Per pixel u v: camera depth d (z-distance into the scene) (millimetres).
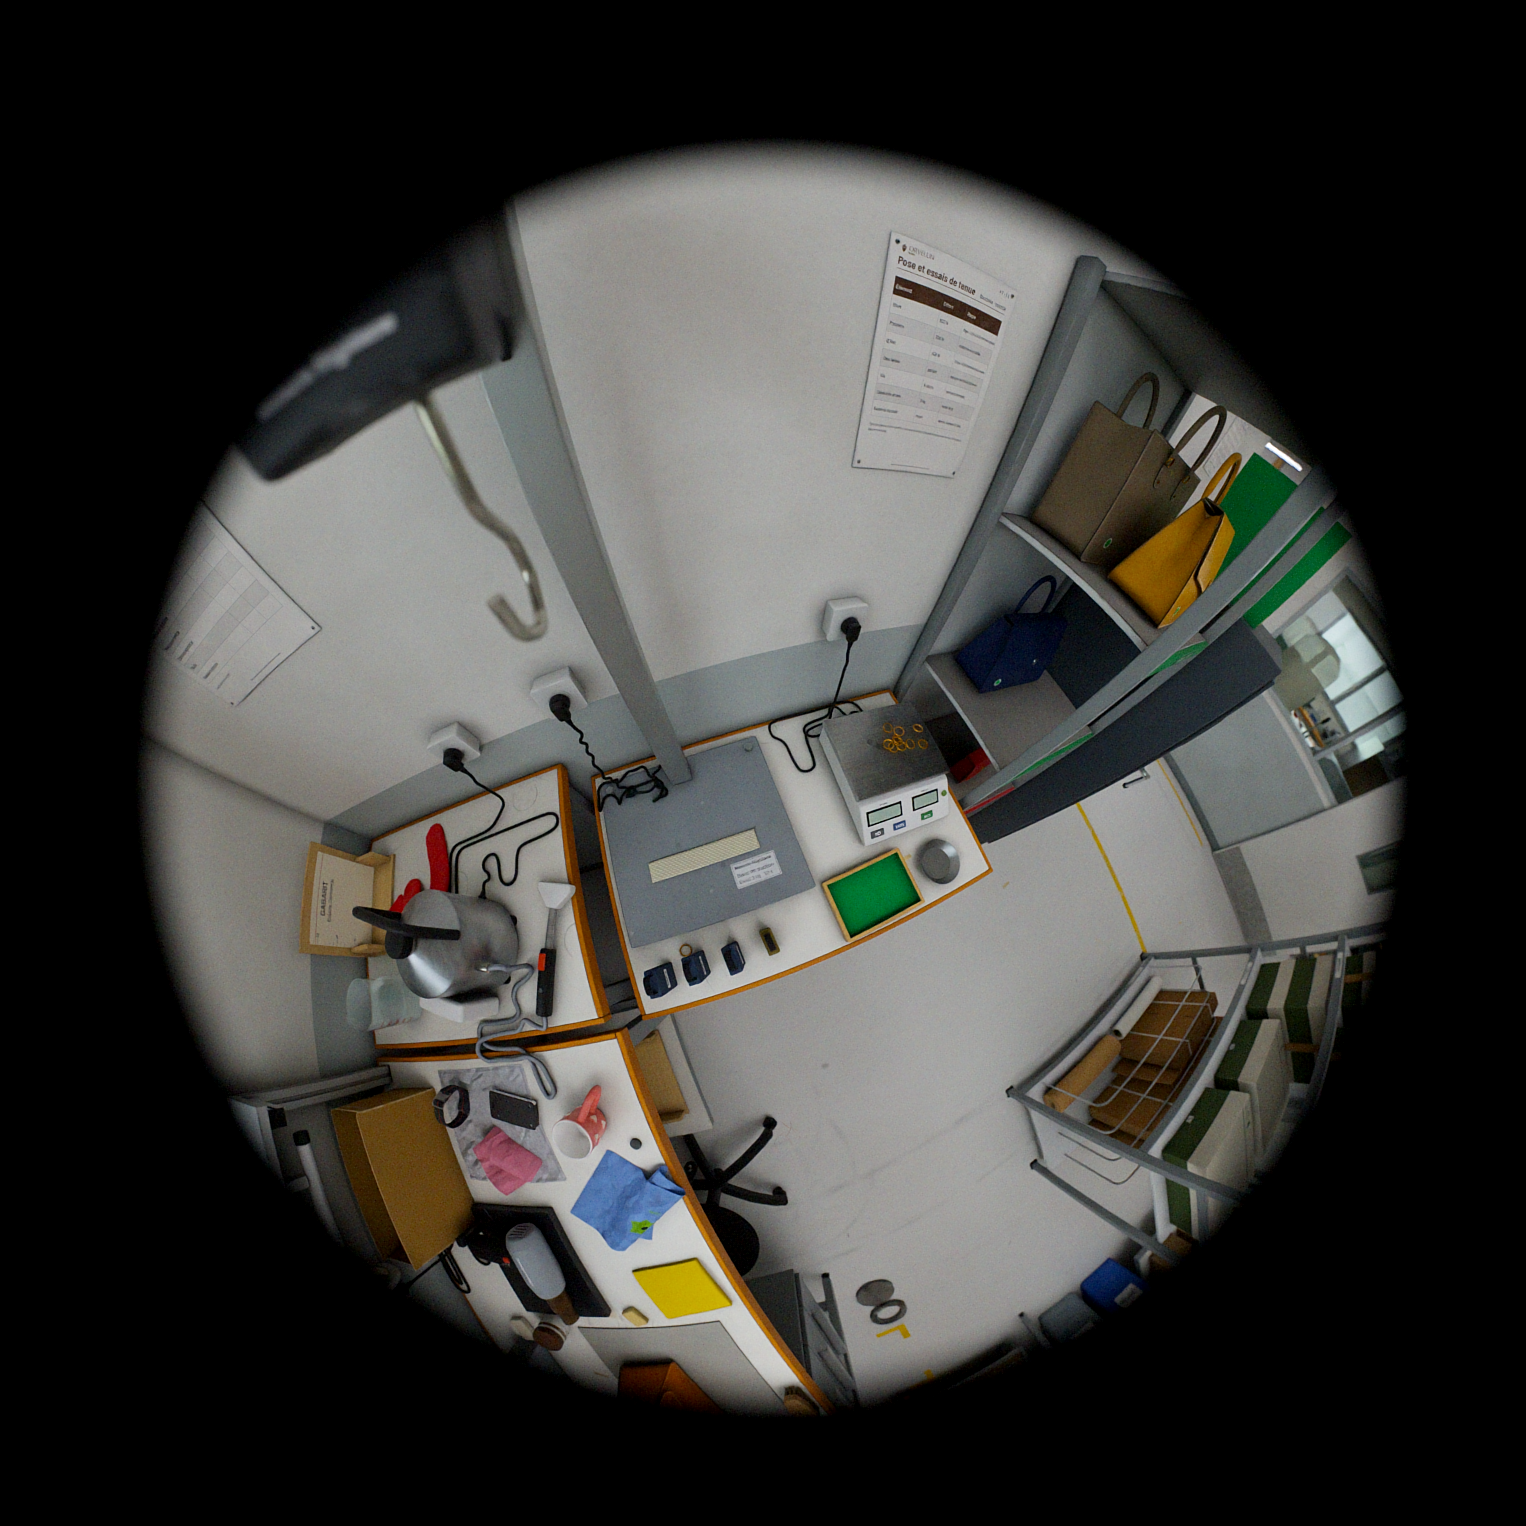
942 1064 1092
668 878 665
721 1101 1027
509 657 417
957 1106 993
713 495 340
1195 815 1664
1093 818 1634
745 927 649
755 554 441
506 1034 419
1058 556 376
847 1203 796
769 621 574
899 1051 1131
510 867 576
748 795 754
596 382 178
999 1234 610
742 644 603
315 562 146
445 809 619
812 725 869
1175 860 1494
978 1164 837
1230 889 1317
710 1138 944
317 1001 267
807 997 1242
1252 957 544
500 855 585
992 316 150
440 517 212
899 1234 691
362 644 257
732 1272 249
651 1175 342
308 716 260
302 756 292
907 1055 1121
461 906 406
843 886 685
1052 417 267
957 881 699
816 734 858
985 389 245
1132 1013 967
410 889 516
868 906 667
